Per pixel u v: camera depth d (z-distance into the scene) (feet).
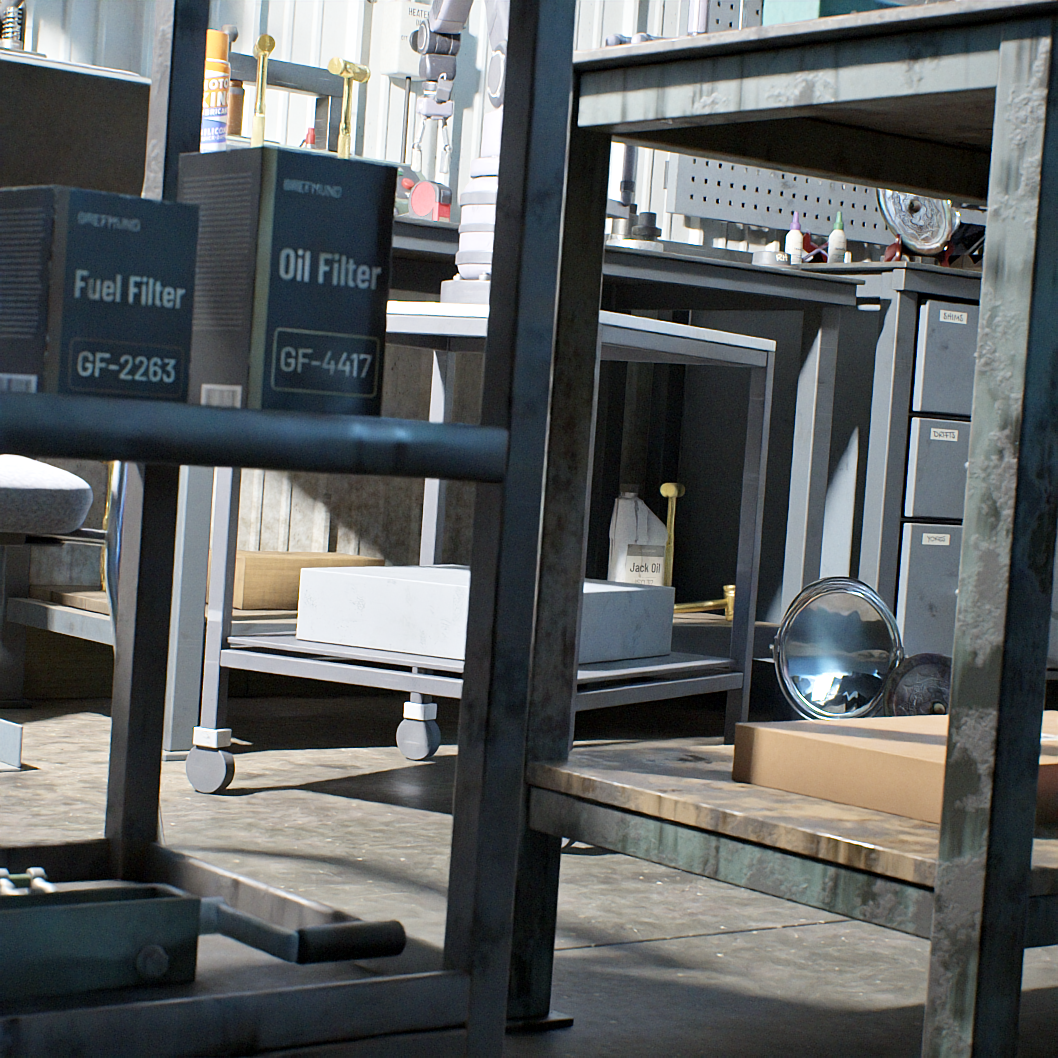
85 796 10.512
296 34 14.648
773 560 15.598
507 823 4.866
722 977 7.790
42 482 7.743
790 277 14.054
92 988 4.831
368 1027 4.694
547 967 6.986
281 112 14.612
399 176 13.557
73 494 7.806
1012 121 5.512
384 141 15.094
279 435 4.460
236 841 9.660
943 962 5.606
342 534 15.146
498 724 4.831
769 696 16.937
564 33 4.798
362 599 10.694
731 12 16.573
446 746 13.028
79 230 4.401
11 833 9.486
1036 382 5.479
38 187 4.404
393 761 12.296
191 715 11.853
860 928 8.768
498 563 4.806
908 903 5.720
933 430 14.755
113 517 7.840
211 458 4.374
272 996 4.554
